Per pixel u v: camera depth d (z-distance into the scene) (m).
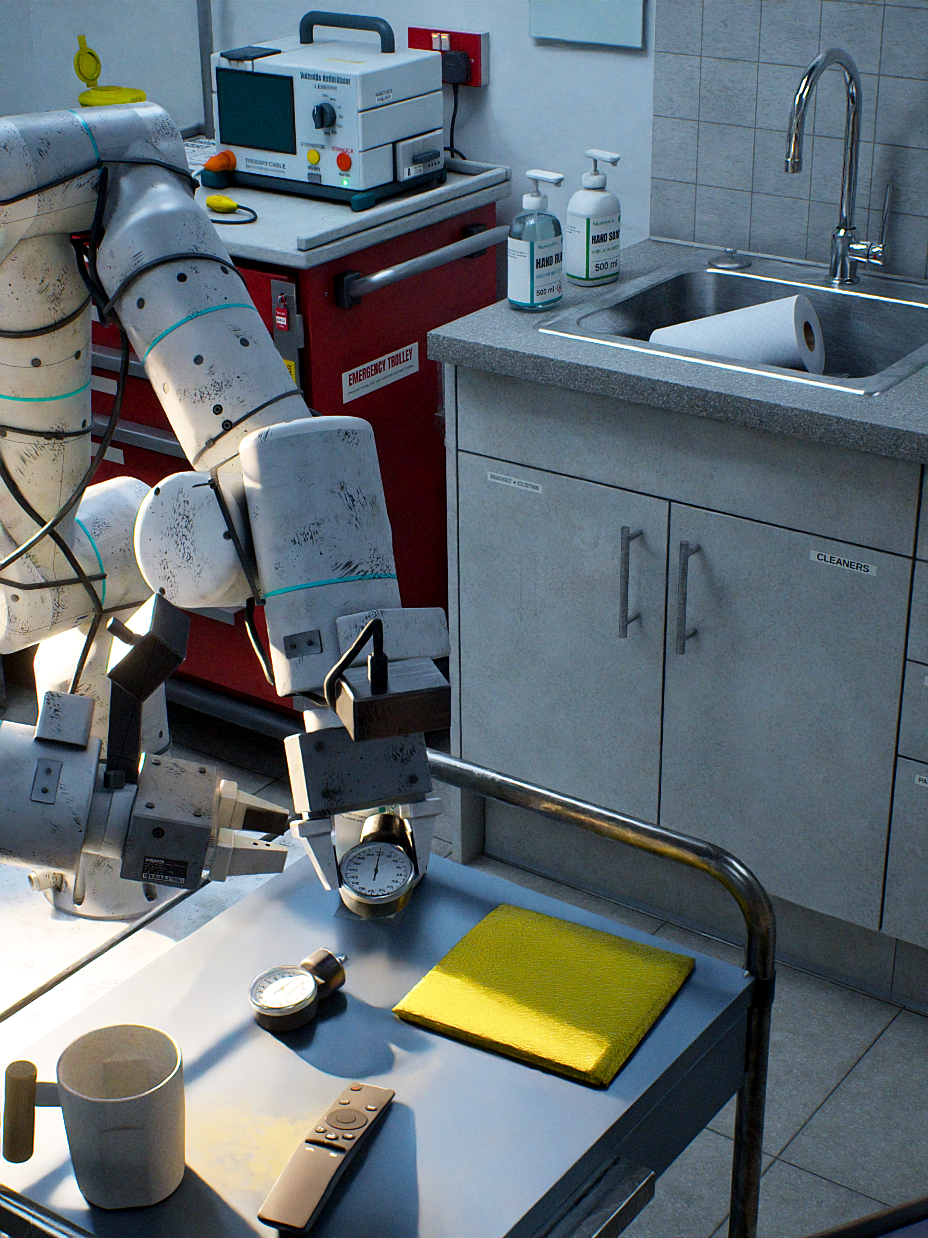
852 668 2.706
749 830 2.906
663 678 2.903
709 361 2.727
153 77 3.841
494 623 3.049
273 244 3.028
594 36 3.237
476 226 3.348
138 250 1.617
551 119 3.359
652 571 2.842
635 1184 1.471
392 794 1.427
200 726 3.731
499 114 3.415
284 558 1.419
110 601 1.907
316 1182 1.396
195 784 1.439
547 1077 1.531
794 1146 2.660
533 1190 1.418
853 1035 2.873
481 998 1.606
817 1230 2.517
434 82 3.281
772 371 2.684
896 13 2.942
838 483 2.617
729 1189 2.586
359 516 1.424
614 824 1.679
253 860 1.413
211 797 1.427
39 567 1.833
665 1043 1.567
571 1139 1.467
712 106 3.168
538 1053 1.542
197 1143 1.467
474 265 3.395
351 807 1.436
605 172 3.335
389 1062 1.550
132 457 3.383
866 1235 1.011
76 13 3.897
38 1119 1.493
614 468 2.816
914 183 3.019
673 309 3.133
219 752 3.641
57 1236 1.242
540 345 2.810
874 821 2.774
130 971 1.945
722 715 2.861
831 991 2.968
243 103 3.271
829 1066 2.810
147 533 1.491
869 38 2.979
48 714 1.396
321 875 1.435
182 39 3.765
